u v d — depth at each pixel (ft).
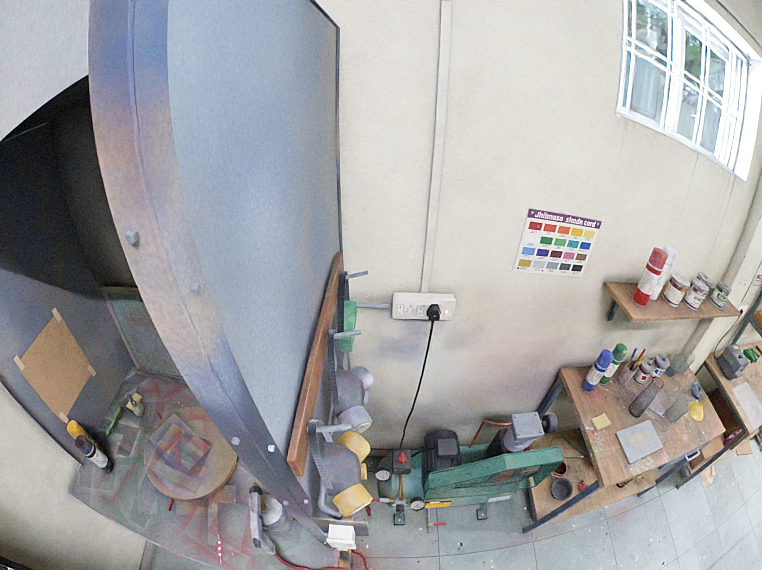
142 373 3.938
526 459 3.203
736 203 2.458
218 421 0.811
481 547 4.162
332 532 1.504
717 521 2.776
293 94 1.165
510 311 3.649
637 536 3.520
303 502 1.404
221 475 2.796
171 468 2.709
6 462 1.089
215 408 0.765
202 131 0.570
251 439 0.866
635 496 4.335
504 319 3.723
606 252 3.130
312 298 1.860
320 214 1.984
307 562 2.242
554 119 2.341
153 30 0.291
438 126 2.446
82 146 2.125
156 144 0.409
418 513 4.833
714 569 1.788
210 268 0.690
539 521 3.875
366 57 2.120
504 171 2.684
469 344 3.968
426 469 3.748
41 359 2.086
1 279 1.475
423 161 2.667
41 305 2.163
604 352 3.515
